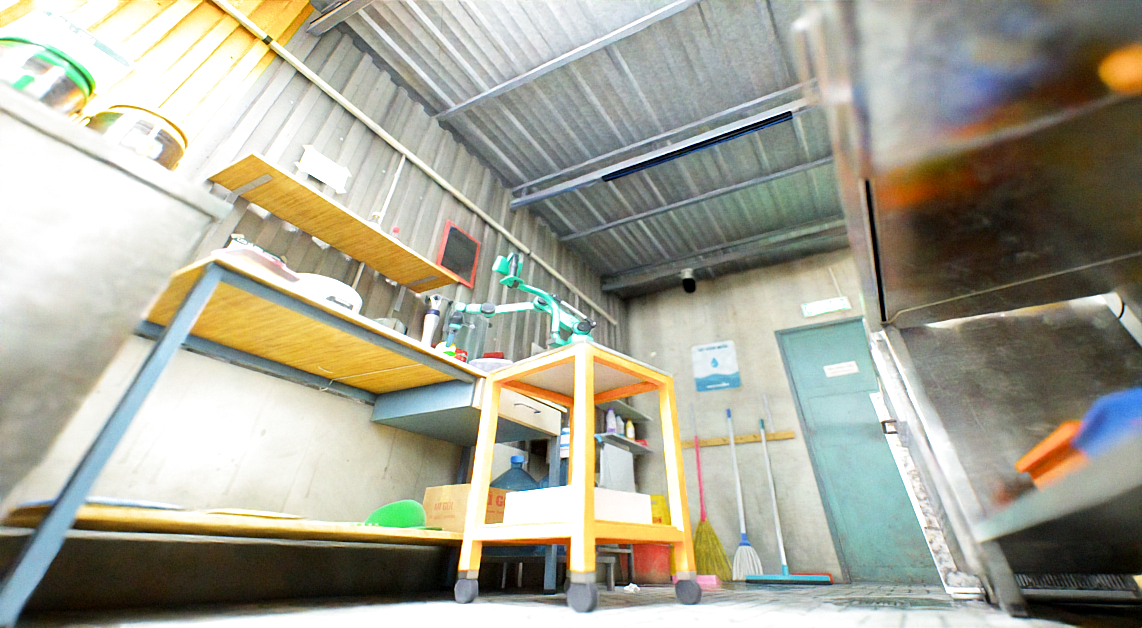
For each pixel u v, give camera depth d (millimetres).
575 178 3495
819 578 2687
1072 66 595
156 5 1726
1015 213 983
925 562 2822
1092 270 1171
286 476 1583
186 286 1183
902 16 542
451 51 2640
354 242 1990
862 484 3174
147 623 852
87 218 802
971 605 1333
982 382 1341
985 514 1101
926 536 1767
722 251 4252
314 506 1630
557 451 2031
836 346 3750
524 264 3366
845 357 3673
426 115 2951
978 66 596
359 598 1494
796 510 3230
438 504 1779
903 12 538
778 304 4135
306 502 1612
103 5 1554
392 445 1972
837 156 849
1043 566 1094
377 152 2441
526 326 3152
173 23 1736
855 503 3134
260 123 1939
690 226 3951
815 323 3895
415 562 1894
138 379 905
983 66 596
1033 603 1417
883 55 583
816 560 3031
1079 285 1234
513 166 3390
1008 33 559
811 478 3295
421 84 2840
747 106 2878
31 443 670
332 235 1948
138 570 1212
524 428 1944
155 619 913
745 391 3841
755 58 2670
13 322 691
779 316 4069
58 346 723
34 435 674
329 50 2407
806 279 4147
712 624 875
